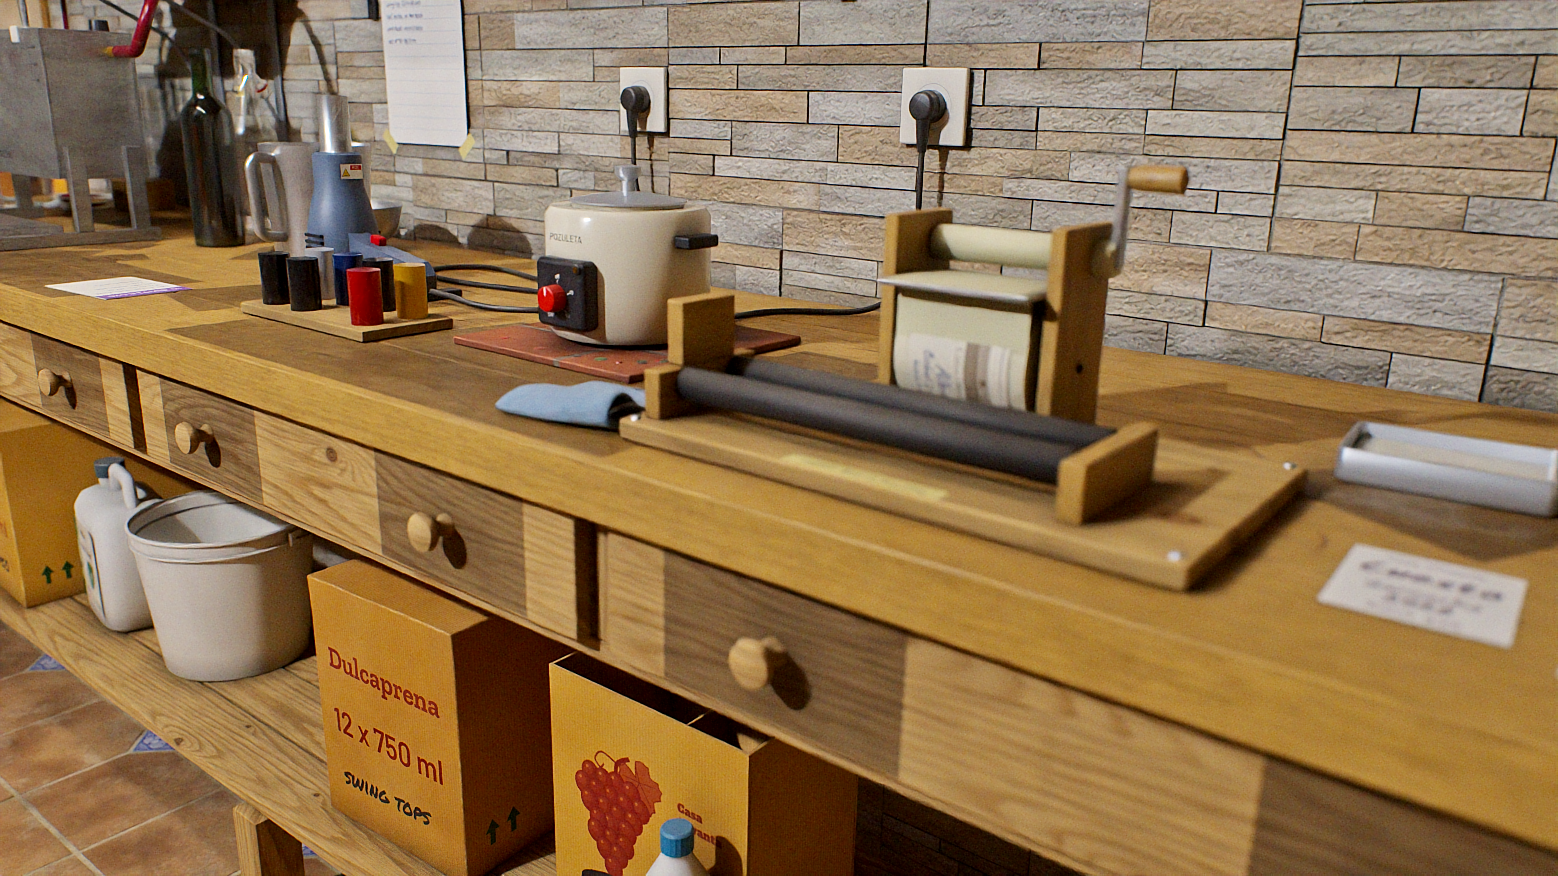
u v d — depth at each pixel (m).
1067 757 0.629
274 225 1.547
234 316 1.265
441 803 1.346
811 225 1.446
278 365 1.044
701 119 1.526
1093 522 0.648
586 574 0.875
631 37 1.569
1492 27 0.967
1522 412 0.984
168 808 1.824
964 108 1.270
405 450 0.928
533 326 1.206
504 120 1.771
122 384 1.307
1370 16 1.021
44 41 1.716
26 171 1.841
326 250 1.300
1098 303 0.808
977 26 1.256
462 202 1.869
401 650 1.325
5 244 1.714
